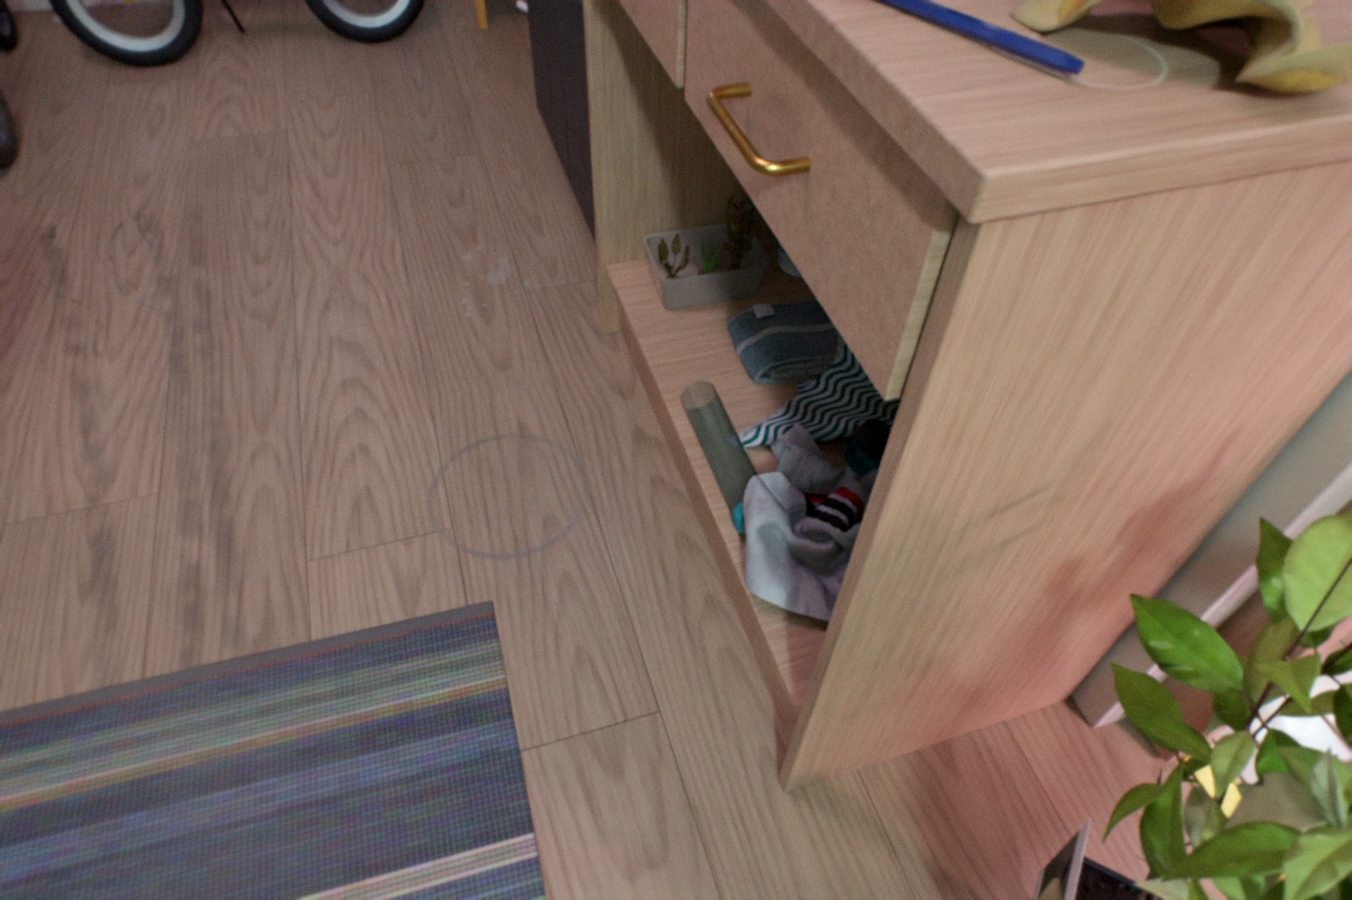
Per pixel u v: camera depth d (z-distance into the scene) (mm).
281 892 846
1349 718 493
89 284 1451
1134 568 757
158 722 954
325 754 937
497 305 1448
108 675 993
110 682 987
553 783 931
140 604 1055
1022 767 959
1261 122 371
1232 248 448
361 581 1088
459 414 1282
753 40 550
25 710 957
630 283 1277
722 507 1010
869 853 894
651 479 1213
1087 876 720
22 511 1140
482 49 2073
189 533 1126
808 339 1152
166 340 1366
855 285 490
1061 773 956
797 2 455
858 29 419
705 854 888
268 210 1608
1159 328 483
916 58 400
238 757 932
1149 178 366
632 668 1023
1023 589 710
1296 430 647
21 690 977
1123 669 643
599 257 1291
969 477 541
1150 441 584
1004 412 497
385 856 871
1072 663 912
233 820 889
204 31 2091
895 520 552
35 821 881
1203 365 530
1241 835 432
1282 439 651
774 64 528
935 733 944
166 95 1880
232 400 1285
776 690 979
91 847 867
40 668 995
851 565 608
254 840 876
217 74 1950
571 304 1456
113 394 1285
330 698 980
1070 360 479
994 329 436
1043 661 874
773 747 966
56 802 894
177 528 1131
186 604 1057
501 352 1373
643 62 1085
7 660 1001
